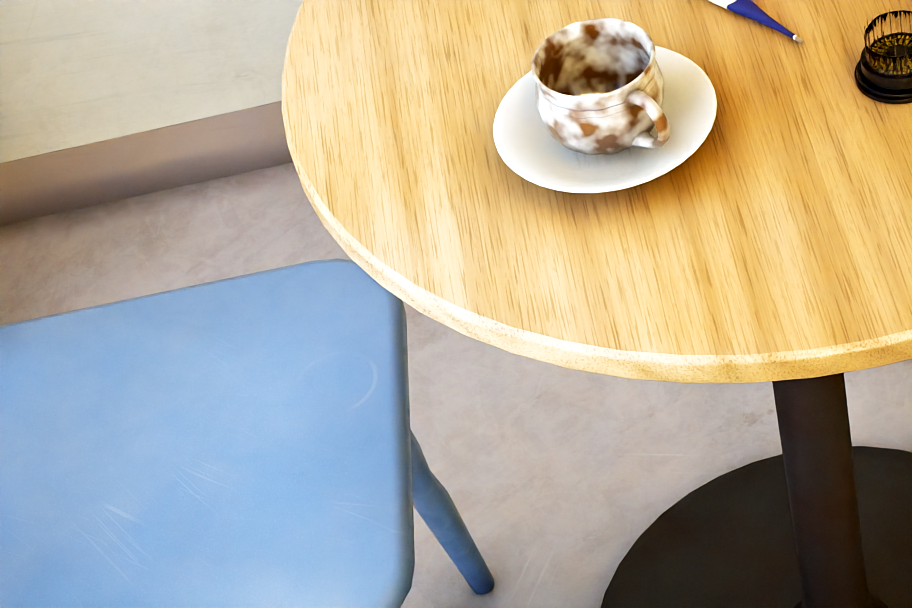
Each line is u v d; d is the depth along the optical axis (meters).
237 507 1.704
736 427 2.255
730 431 2.253
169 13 2.512
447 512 2.060
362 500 1.680
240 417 1.769
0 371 1.855
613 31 1.456
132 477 1.747
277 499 1.701
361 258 1.456
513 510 2.236
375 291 1.832
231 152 2.653
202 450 1.752
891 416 2.227
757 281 1.364
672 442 2.258
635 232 1.413
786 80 1.485
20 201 2.671
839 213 1.390
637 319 1.361
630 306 1.369
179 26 2.525
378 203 1.479
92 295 2.576
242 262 2.566
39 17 2.498
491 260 1.421
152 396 1.804
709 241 1.395
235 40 2.546
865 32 1.441
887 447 2.200
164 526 1.705
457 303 1.400
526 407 2.328
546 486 2.249
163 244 2.614
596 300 1.379
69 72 2.553
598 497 2.227
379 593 1.615
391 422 1.729
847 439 1.838
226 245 2.592
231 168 2.669
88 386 1.825
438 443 2.317
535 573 2.176
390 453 1.706
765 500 2.155
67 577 1.688
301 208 2.611
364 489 1.687
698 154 1.452
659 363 1.339
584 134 1.422
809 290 1.350
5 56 2.529
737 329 1.339
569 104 1.413
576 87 1.484
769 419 2.254
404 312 1.827
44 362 1.853
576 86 1.484
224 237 2.602
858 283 1.346
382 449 1.711
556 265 1.406
